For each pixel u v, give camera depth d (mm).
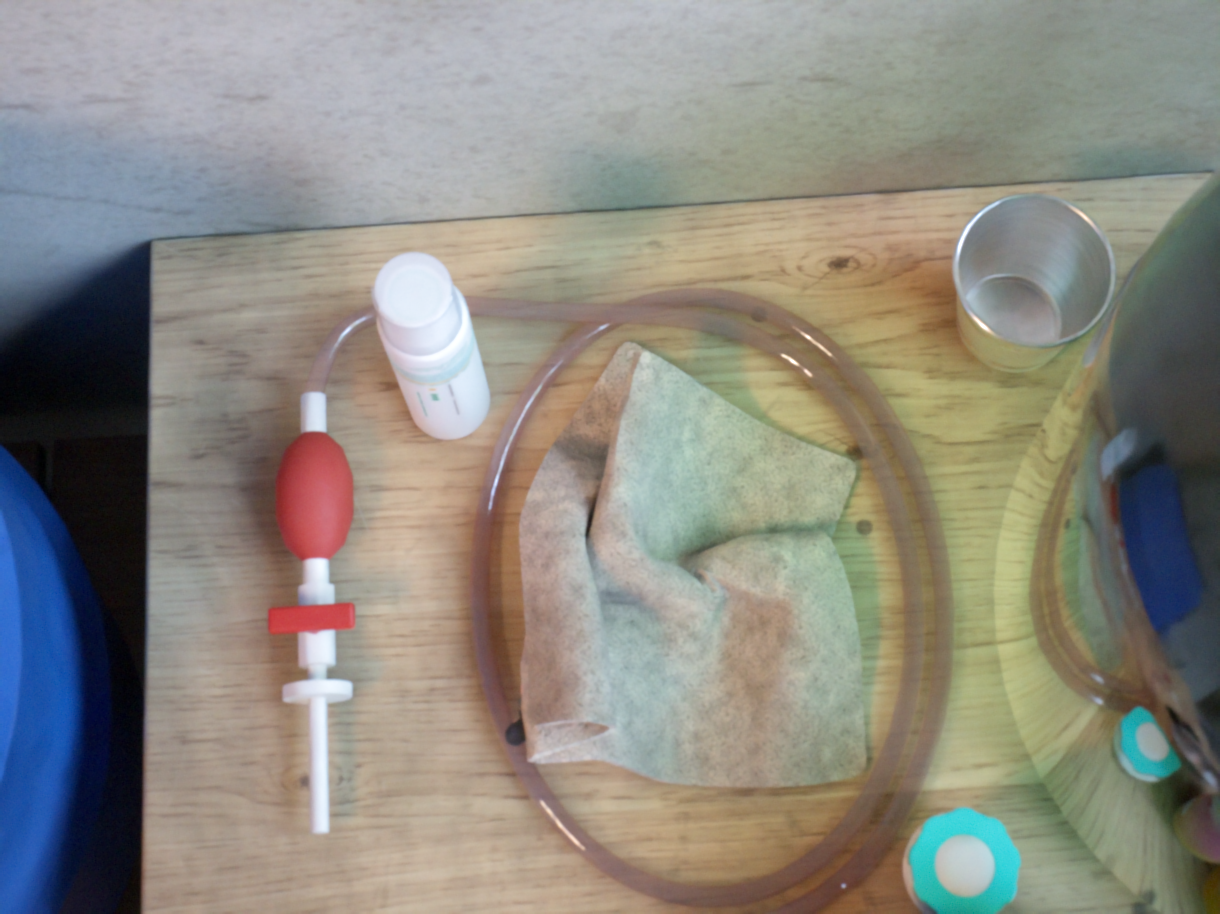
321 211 1187
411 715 1115
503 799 1101
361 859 1091
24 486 1233
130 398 1476
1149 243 1200
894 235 1202
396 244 1202
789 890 1085
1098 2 1011
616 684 1087
